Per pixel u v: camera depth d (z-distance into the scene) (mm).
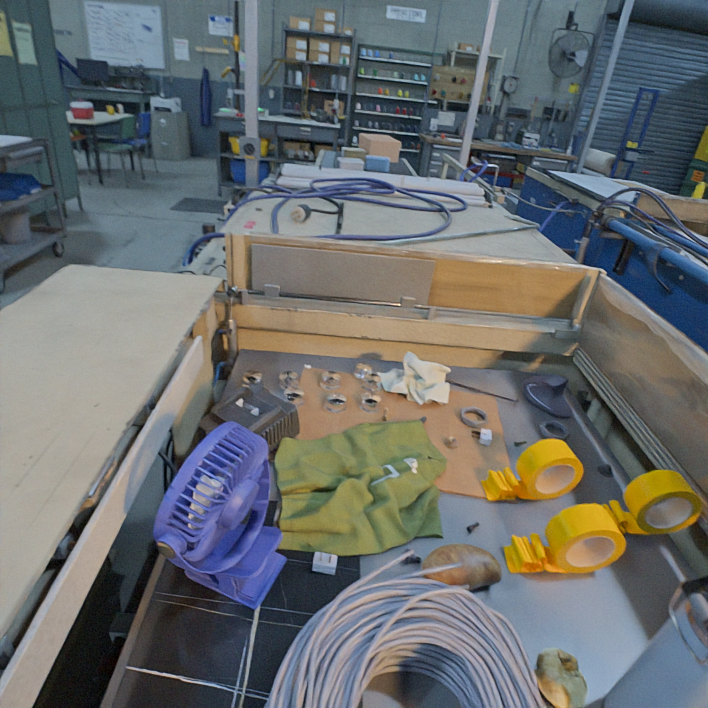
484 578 582
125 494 527
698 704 369
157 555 744
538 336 1058
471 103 3677
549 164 5450
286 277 996
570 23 6973
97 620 1273
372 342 1140
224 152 5517
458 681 492
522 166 8023
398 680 497
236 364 1008
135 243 3939
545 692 492
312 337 1133
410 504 712
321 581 589
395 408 919
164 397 643
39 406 580
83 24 6960
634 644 553
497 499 737
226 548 568
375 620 466
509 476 741
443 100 7555
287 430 781
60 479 484
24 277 3152
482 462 808
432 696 486
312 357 1064
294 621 541
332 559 597
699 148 7508
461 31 7050
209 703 458
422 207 1795
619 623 576
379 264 981
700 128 7691
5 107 3398
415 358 965
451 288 1030
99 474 496
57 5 6822
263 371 995
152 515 1598
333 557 600
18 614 430
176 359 839
